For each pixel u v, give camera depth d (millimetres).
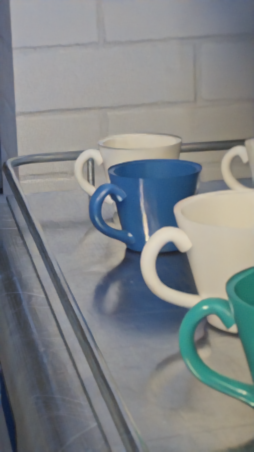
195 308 519
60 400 569
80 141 1424
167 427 529
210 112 1432
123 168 817
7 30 1440
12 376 640
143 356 613
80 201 945
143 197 775
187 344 522
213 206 676
